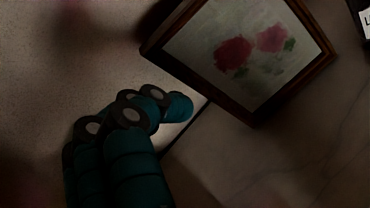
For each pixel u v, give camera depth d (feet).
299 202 1.139
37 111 1.108
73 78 1.101
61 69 1.047
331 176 1.080
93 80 1.156
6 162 1.178
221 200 1.380
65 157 0.381
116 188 0.246
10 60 0.905
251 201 1.281
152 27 1.128
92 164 0.307
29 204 1.442
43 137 1.208
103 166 0.308
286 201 1.177
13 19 0.815
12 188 1.299
